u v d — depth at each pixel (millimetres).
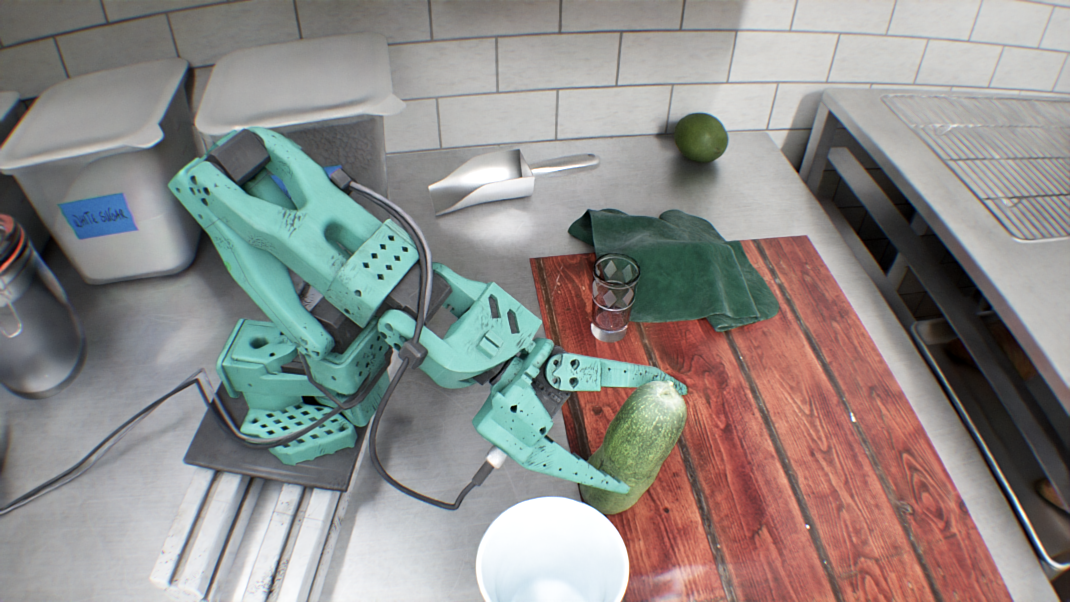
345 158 670
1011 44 854
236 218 350
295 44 681
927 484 521
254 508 506
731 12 785
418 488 525
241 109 588
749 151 876
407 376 604
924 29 827
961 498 510
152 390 584
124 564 463
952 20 819
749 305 649
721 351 626
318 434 483
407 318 360
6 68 666
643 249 665
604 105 856
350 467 484
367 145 688
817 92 883
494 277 697
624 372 395
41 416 556
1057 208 664
